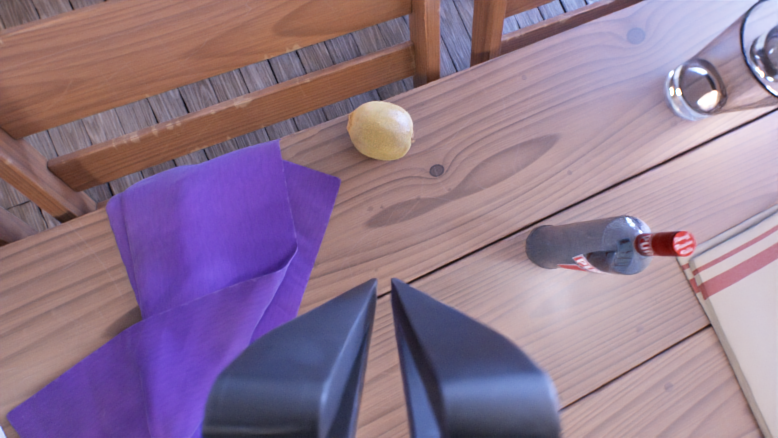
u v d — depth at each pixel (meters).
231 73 1.109
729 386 0.391
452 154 0.376
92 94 0.371
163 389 0.303
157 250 0.322
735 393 0.392
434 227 0.366
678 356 0.387
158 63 0.374
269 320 0.337
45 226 1.006
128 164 0.435
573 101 0.399
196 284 0.321
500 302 0.368
